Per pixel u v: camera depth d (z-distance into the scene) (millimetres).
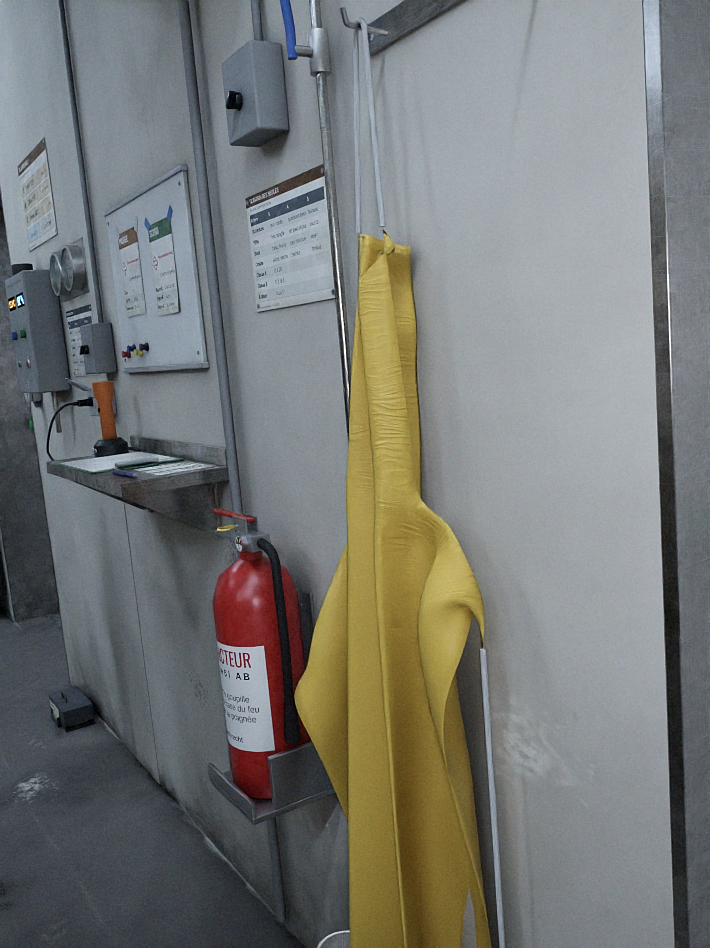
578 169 938
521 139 1002
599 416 966
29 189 2960
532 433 1061
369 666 1276
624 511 956
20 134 2964
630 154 878
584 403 982
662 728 957
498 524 1141
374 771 1300
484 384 1122
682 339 882
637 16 847
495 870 1145
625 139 881
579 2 903
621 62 871
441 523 1159
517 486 1098
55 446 3223
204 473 1843
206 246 1714
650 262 878
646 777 988
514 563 1126
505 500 1122
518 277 1040
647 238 876
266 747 1566
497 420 1111
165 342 2049
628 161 882
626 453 941
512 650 1156
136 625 2661
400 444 1178
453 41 1074
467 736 1273
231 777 1687
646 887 1014
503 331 1077
